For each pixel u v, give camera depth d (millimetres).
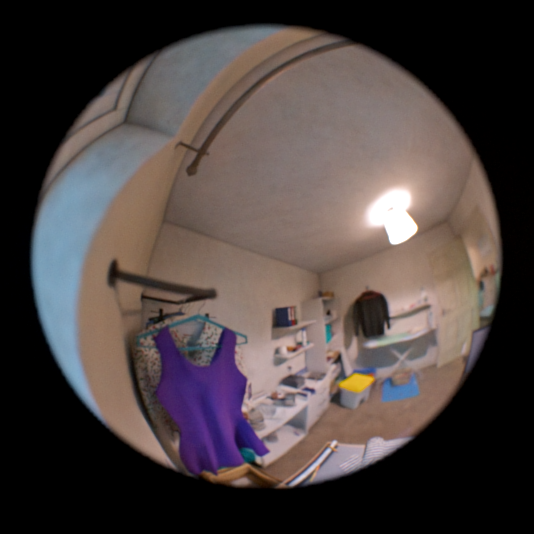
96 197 76
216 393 251
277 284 1701
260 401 756
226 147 506
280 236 1334
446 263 734
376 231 1272
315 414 704
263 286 1518
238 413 272
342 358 1640
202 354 426
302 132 444
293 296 1855
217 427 162
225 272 1235
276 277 1735
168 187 554
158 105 102
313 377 1115
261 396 833
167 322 401
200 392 232
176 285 268
